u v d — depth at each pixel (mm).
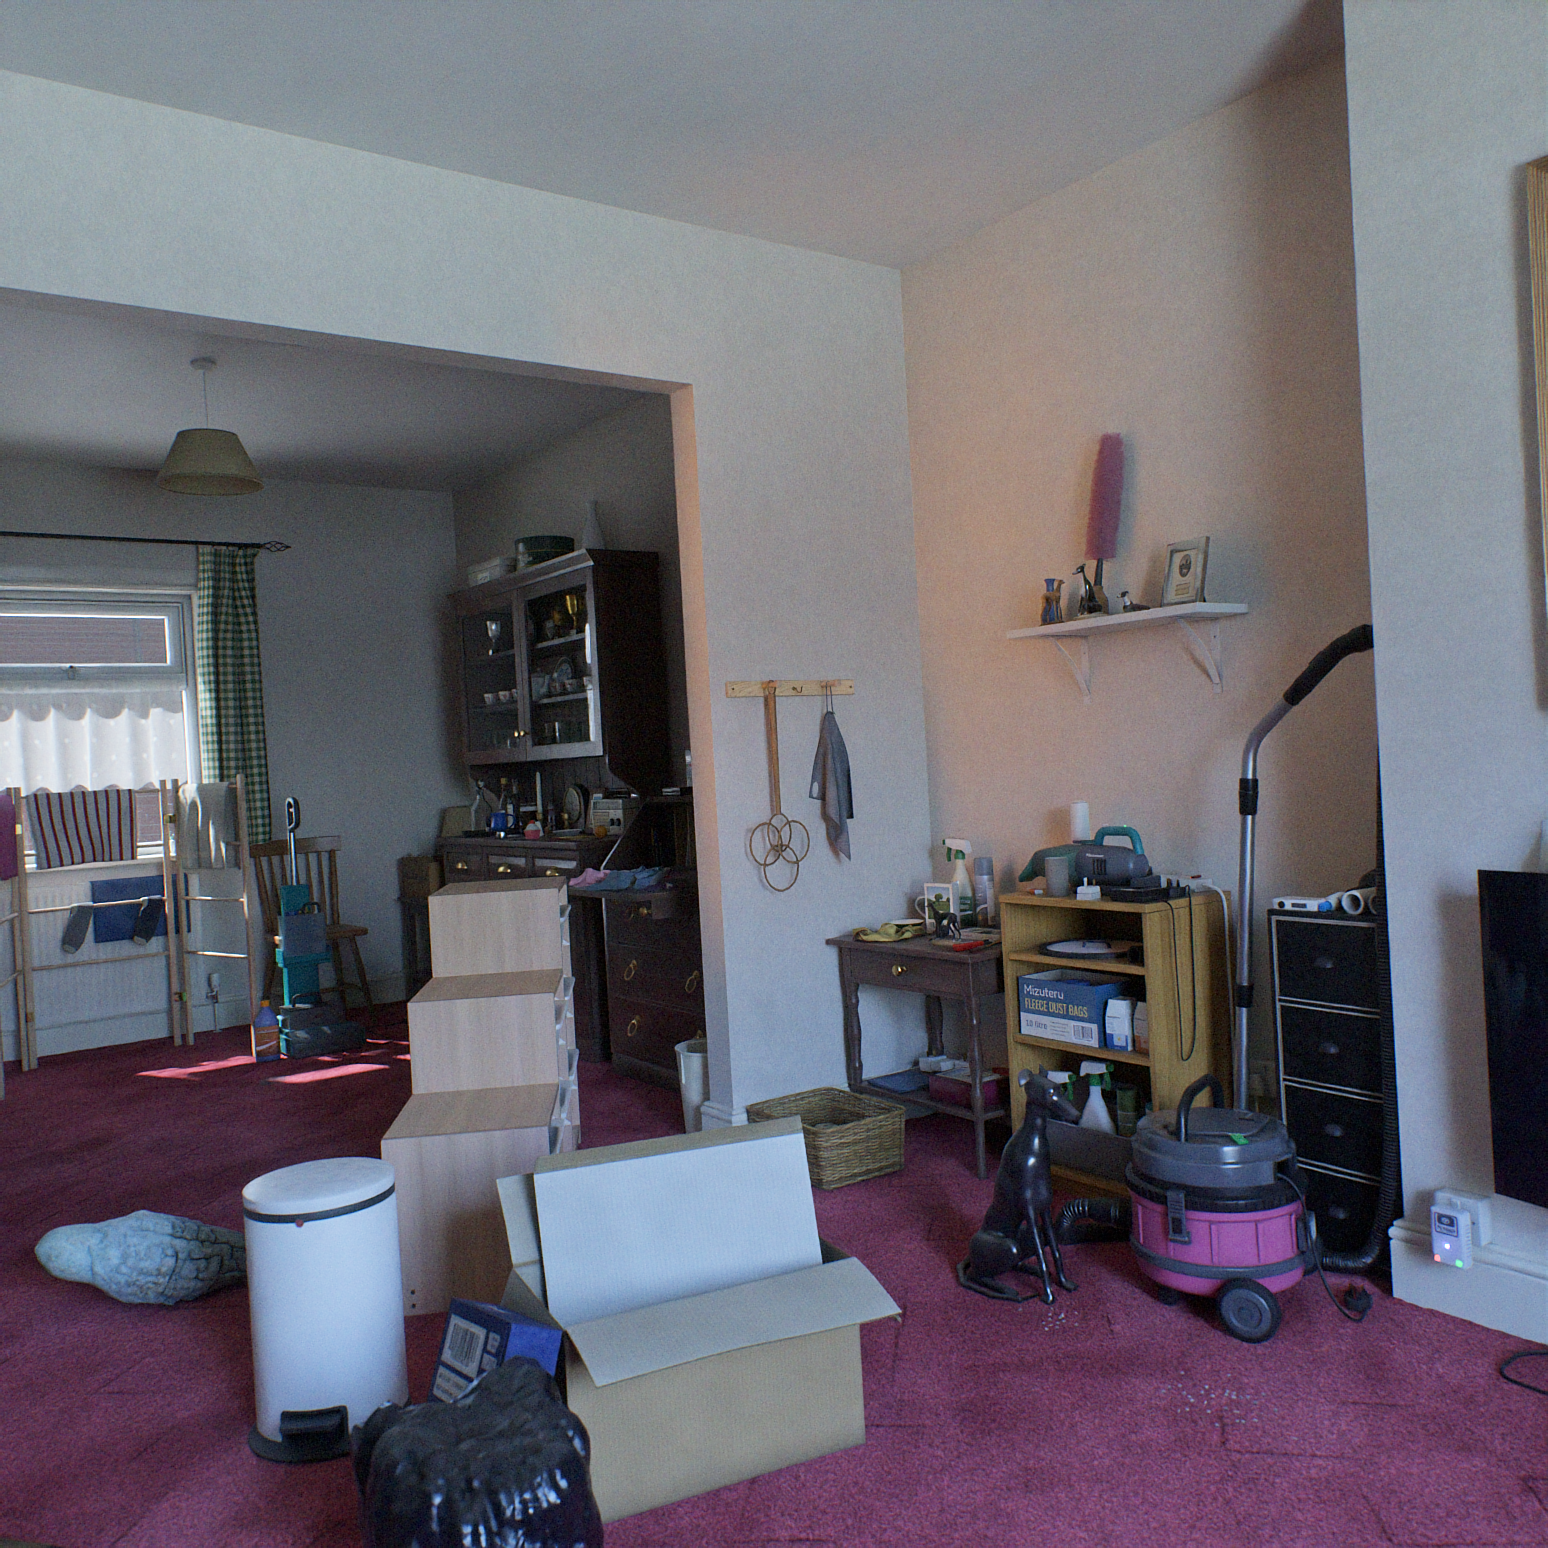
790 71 2986
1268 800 3272
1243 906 3053
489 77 2942
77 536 6032
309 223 3172
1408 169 2559
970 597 4063
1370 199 2622
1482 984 2522
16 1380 2669
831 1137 3519
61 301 2902
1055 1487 2072
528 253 3498
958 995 3591
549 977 3551
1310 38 2976
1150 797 3557
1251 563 3277
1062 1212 2915
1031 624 3868
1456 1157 2579
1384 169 2597
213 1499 2178
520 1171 2893
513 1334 1962
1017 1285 2850
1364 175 2629
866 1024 4091
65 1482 2261
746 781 3856
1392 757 2641
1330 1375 2383
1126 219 3528
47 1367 2721
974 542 4037
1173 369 3432
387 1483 1712
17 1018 5876
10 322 4287
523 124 3161
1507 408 2434
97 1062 5808
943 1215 3302
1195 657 3421
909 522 4242
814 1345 2195
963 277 4020
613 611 5339
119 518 6243
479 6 2670
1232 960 3329
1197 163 3345
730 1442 2128
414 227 3321
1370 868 3068
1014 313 3862
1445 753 2556
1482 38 2440
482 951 3686
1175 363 3426
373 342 3278
